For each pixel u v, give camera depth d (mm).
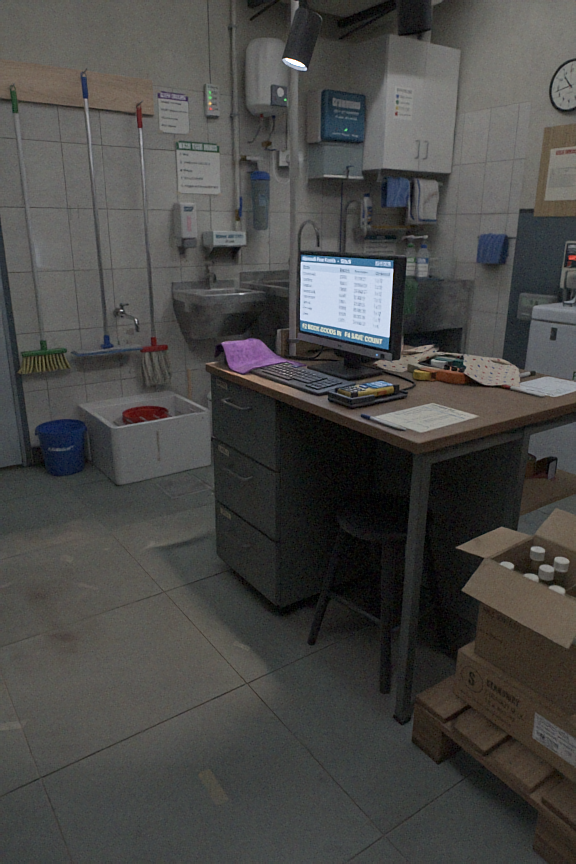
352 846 1293
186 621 2026
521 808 1379
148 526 2664
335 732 1584
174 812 1366
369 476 2104
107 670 1801
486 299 4014
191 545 2507
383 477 2068
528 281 3744
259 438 1910
